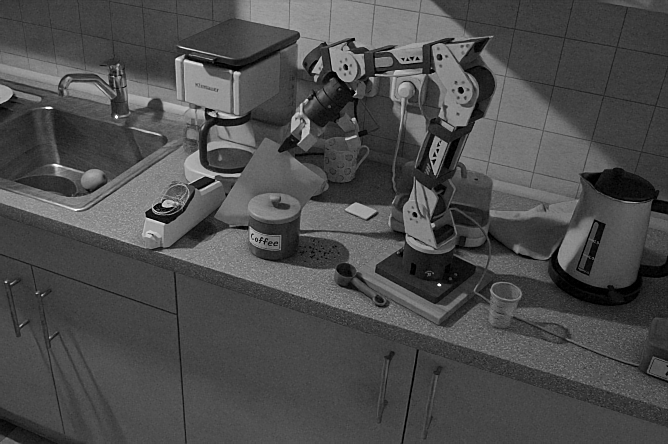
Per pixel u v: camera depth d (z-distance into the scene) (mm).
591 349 1232
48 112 1972
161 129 1887
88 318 1659
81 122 1947
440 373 1305
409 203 1297
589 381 1169
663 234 1593
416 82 1661
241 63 1440
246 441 1645
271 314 1420
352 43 1343
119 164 1956
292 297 1325
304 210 1581
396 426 1433
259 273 1368
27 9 2038
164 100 2000
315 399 1487
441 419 1376
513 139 1659
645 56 1463
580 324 1297
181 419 1703
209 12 1812
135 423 1787
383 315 1283
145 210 1537
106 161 1969
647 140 1541
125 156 1936
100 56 2015
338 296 1322
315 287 1342
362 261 1425
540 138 1632
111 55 1998
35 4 2018
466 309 1314
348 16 1674
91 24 1974
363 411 1449
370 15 1652
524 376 1204
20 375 1894
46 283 1659
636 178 1323
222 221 1495
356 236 1503
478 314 1303
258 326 1451
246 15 1776
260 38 1554
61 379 1825
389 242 1492
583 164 1622
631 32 1452
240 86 1462
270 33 1589
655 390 1160
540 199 1688
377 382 1396
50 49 2075
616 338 1269
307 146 1321
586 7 1464
